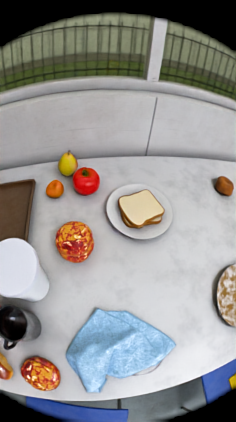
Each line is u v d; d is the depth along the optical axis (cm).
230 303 40.5
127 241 50.9
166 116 59.9
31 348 33.1
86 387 27.5
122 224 52.5
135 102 54.4
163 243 51.1
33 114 51.8
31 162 69.1
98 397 27.3
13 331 33.0
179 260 48.4
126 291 43.3
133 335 34.9
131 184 59.9
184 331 37.6
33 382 26.0
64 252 43.5
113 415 39.3
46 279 40.3
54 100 49.3
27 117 52.1
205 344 35.1
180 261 48.2
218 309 40.4
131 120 60.6
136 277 45.4
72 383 29.1
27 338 29.1
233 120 60.1
